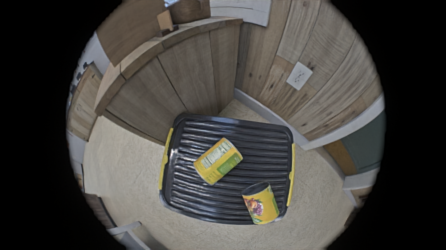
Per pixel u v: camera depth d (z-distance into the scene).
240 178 0.256
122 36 0.074
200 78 0.318
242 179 0.255
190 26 0.155
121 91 0.118
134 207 0.345
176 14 0.156
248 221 0.194
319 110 0.315
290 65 0.288
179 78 0.246
